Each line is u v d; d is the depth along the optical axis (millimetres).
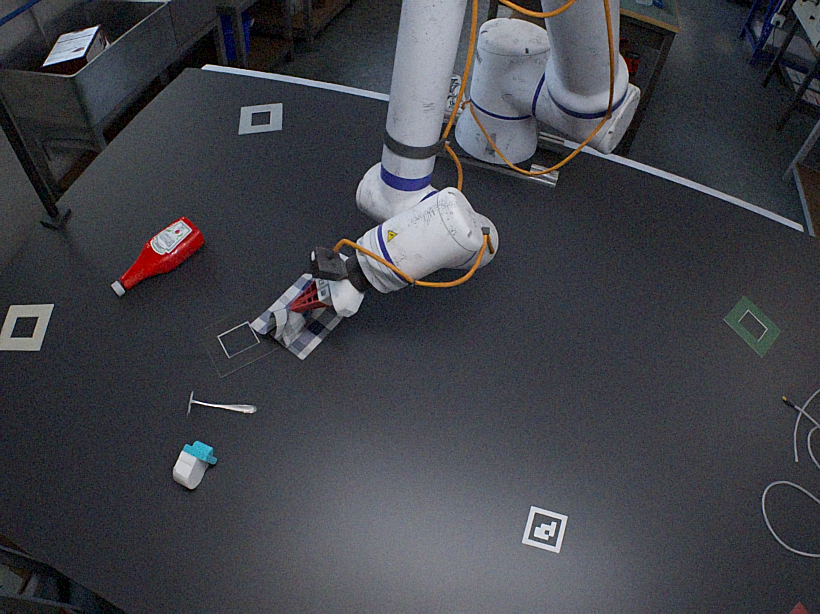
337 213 1140
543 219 1165
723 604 726
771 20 3307
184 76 1431
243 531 774
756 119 3182
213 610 702
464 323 1004
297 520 790
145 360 923
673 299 1066
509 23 1045
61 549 720
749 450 882
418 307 1018
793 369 985
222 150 1243
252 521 784
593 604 734
